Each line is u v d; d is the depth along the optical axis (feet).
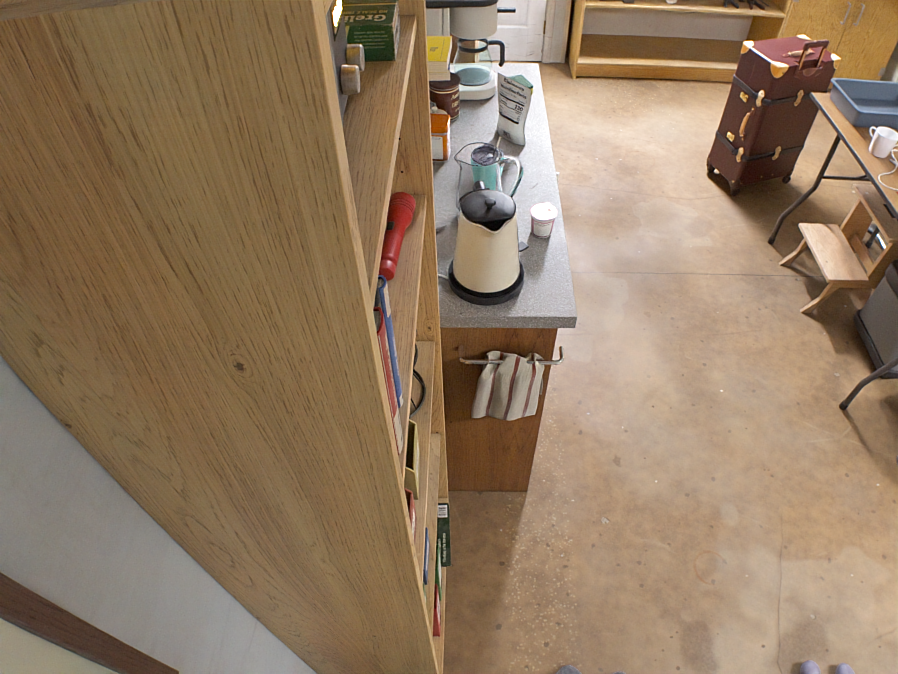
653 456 7.065
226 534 2.227
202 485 1.899
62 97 0.864
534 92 6.650
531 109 6.412
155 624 2.140
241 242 1.094
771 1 11.943
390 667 4.175
